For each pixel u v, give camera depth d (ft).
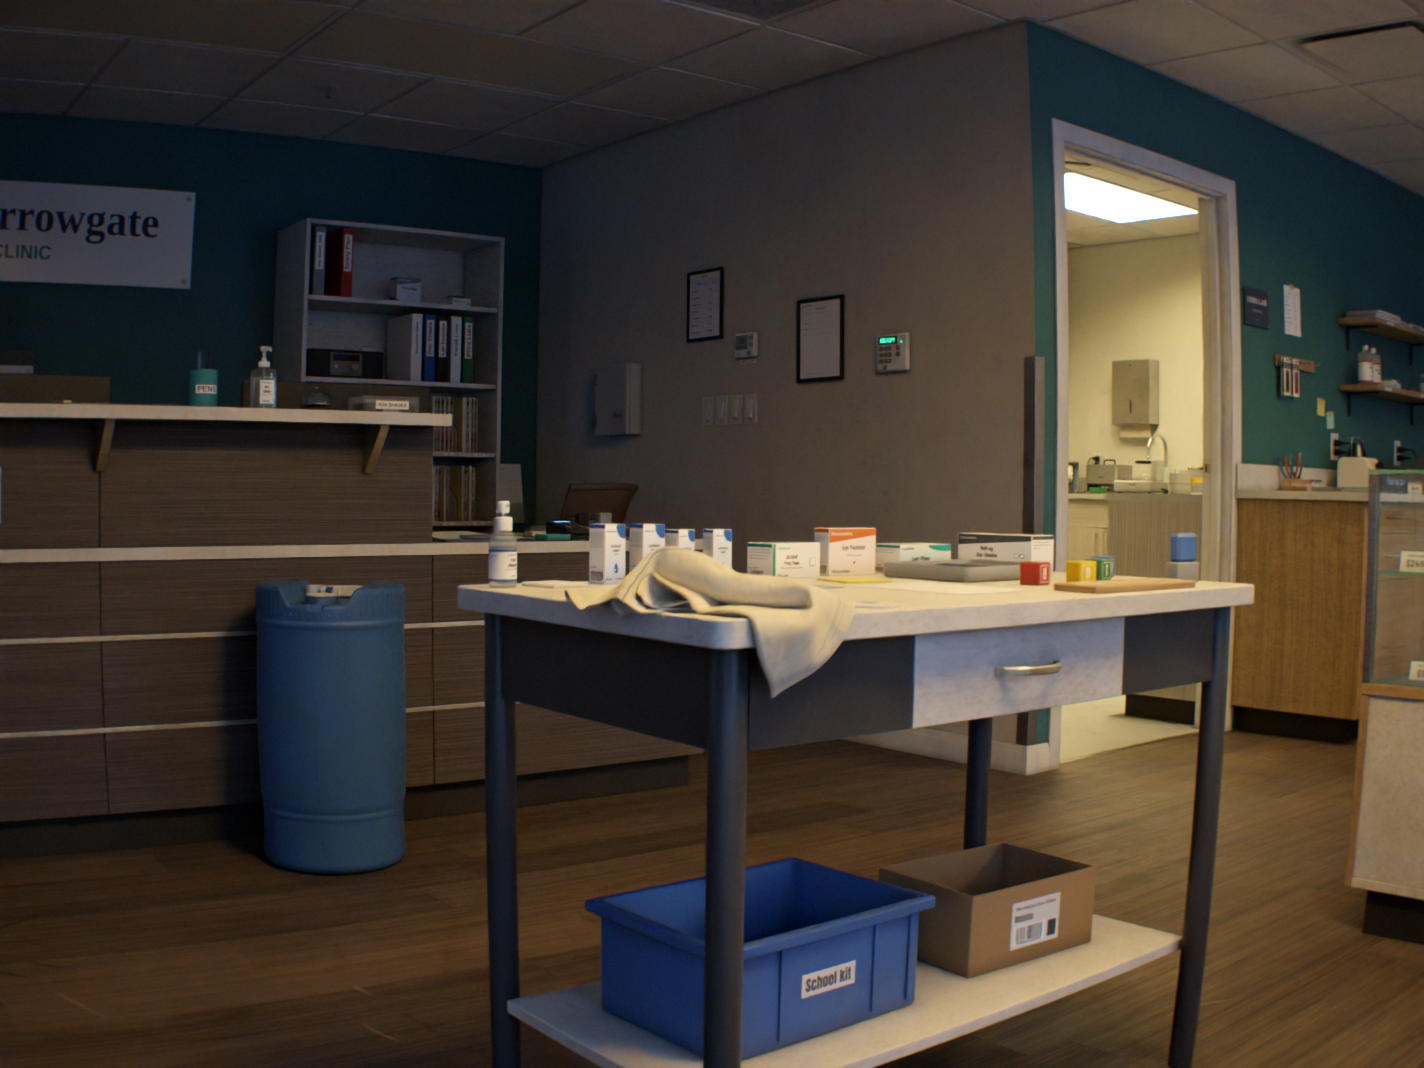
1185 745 15.886
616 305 20.316
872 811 12.767
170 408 10.179
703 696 4.698
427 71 16.492
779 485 17.513
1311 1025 6.957
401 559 11.870
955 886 6.917
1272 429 17.299
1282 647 16.199
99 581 10.276
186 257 18.474
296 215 19.515
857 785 13.937
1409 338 19.429
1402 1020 6.851
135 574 10.455
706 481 18.683
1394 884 8.275
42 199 17.130
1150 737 16.490
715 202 18.443
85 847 10.325
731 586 4.687
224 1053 6.652
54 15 13.257
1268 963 8.075
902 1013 5.697
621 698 5.084
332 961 8.257
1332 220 18.395
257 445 11.044
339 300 18.816
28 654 9.930
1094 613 5.584
